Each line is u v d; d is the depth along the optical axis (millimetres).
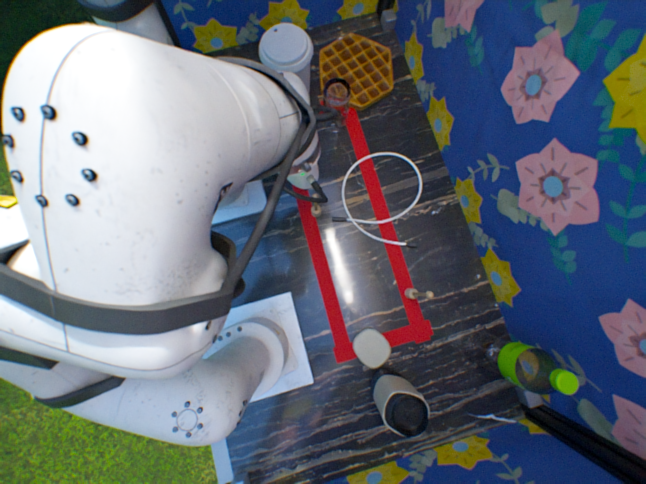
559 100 333
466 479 432
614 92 278
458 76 494
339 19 668
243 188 580
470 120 495
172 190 98
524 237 446
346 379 541
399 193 602
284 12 614
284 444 522
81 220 92
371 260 578
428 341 553
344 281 571
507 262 502
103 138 85
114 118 85
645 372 322
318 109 294
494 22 391
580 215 346
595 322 366
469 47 450
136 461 1328
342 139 622
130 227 96
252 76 175
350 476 511
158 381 268
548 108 349
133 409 257
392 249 582
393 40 663
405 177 608
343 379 541
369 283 571
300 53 462
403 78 646
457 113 525
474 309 563
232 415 273
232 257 157
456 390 538
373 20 671
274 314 542
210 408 262
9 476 1316
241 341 418
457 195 600
